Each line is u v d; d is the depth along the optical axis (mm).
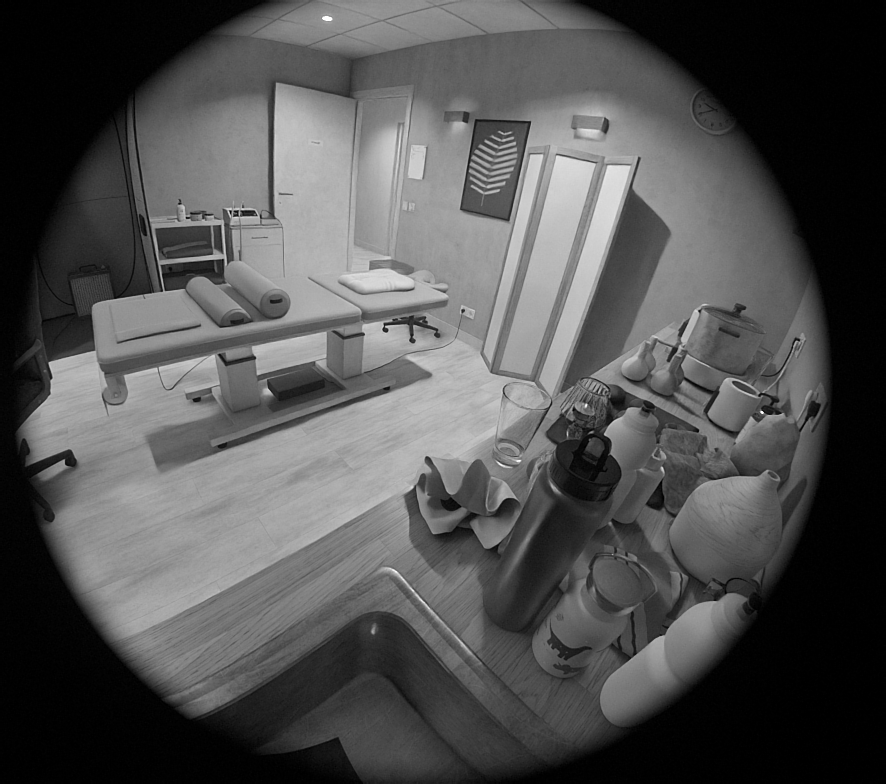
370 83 3446
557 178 2221
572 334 2443
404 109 5146
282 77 3193
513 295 2638
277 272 3786
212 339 1457
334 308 1902
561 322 2600
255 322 1616
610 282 2364
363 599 434
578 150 2256
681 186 1889
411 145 3269
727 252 1815
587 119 2087
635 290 2259
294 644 374
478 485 551
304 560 469
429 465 564
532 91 2342
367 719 439
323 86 3501
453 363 3051
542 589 366
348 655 439
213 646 355
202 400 2138
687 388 1133
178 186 3080
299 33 2752
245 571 1289
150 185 2909
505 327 2768
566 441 337
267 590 425
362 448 1983
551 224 2366
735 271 1811
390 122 5425
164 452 1726
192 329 1474
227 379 1856
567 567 349
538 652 389
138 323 1443
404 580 462
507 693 356
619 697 315
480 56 2524
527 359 2876
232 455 1793
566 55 2086
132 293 3179
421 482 602
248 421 1912
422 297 2286
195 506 1493
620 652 405
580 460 315
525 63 2303
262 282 1673
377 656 471
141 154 2729
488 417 2419
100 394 2018
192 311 1634
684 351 1069
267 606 408
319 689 425
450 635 407
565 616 347
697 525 497
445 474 543
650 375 1178
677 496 644
